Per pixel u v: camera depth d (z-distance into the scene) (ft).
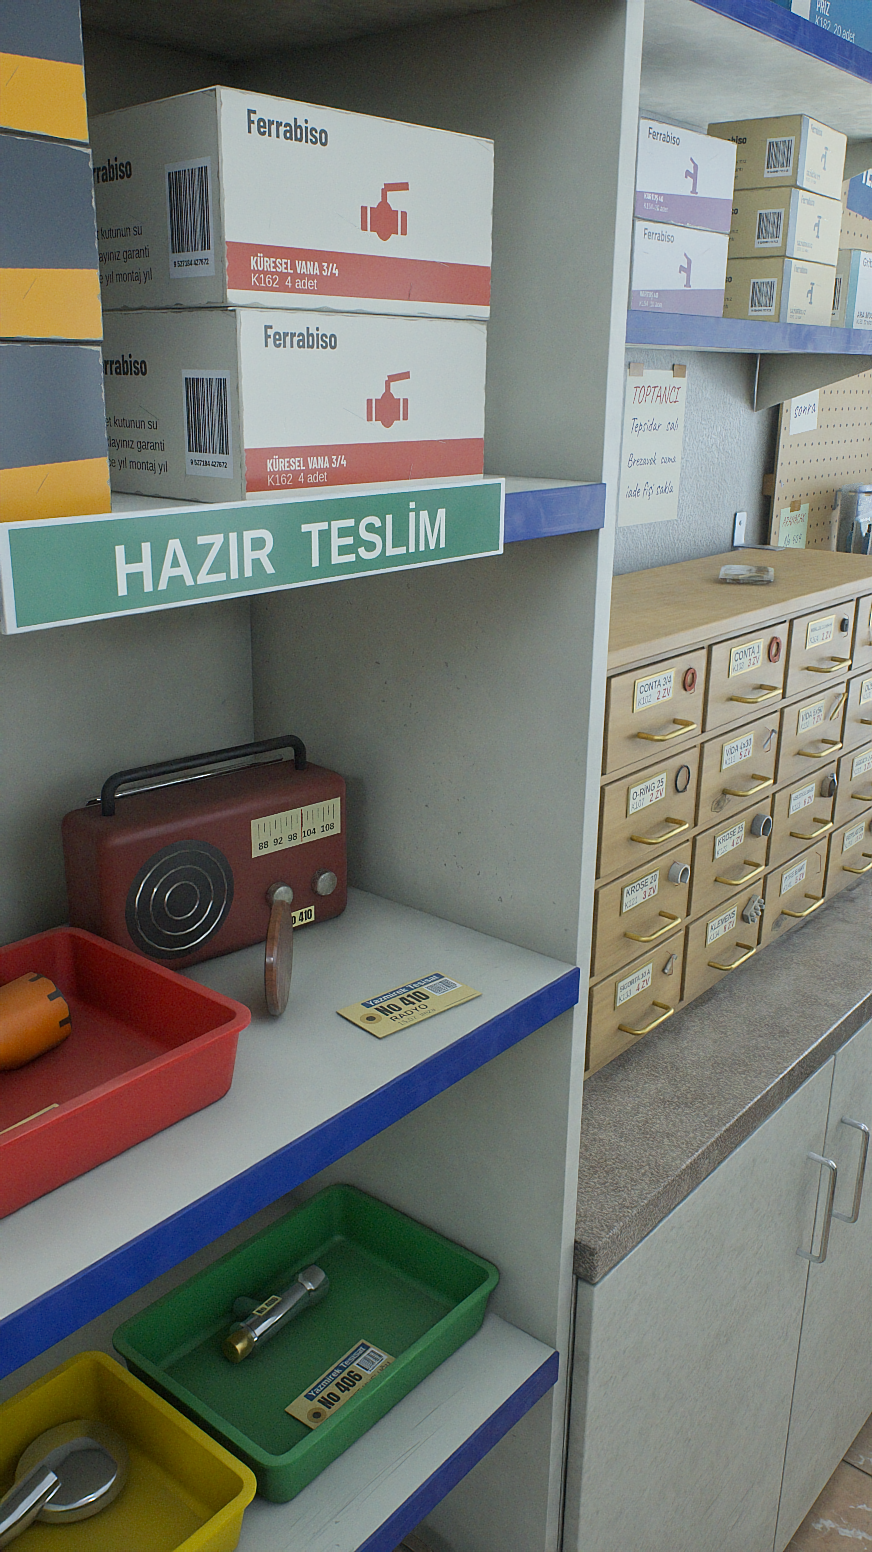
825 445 6.427
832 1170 4.574
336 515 2.107
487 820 3.200
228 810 3.032
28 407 1.771
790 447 6.118
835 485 6.628
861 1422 6.125
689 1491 4.382
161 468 2.296
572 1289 3.486
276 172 2.085
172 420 2.244
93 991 2.829
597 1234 3.446
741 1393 4.603
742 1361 4.537
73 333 1.800
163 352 2.219
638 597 4.603
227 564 1.945
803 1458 5.443
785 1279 4.729
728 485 5.860
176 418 2.235
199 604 3.457
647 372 5.113
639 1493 4.015
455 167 2.359
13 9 1.641
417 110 2.851
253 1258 3.622
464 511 2.367
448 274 2.407
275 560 2.021
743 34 3.657
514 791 3.121
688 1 3.341
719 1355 4.333
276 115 2.060
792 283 4.235
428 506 2.284
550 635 2.943
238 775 3.228
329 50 2.972
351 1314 3.581
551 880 3.109
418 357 2.407
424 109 2.839
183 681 3.470
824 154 4.237
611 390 2.714
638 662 3.897
